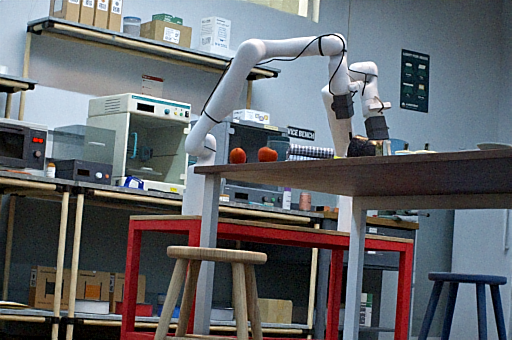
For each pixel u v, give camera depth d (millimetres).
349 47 7590
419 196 4064
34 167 5444
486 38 8558
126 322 4384
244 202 6223
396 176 3493
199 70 6788
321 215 6352
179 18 6422
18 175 5143
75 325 6163
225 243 6872
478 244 7840
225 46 6611
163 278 6568
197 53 6408
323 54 4123
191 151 4338
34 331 5997
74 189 5399
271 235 4271
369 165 3249
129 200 6087
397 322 4659
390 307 7273
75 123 6223
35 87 6067
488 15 8586
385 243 4608
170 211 6528
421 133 8041
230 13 6956
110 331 6307
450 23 8291
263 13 7127
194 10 6778
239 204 5975
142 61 6524
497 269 7687
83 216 6236
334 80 4142
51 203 6108
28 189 5583
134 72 6486
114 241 6361
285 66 7231
